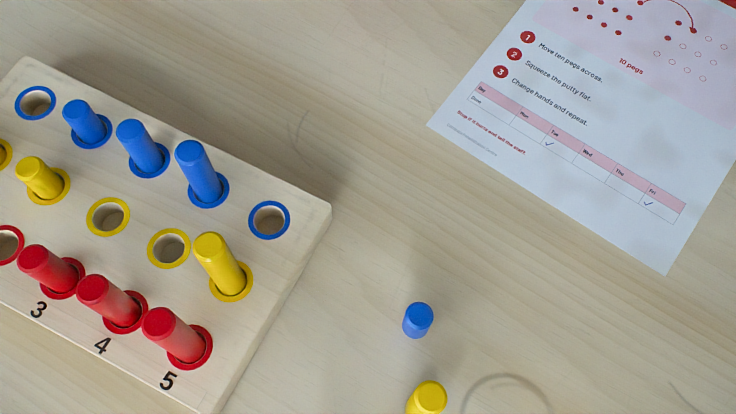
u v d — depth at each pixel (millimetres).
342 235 498
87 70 551
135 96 542
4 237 477
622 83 550
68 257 461
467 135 530
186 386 429
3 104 507
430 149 526
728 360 465
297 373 459
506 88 548
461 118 536
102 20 570
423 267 489
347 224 501
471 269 488
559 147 527
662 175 518
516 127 533
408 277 486
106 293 390
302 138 529
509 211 506
